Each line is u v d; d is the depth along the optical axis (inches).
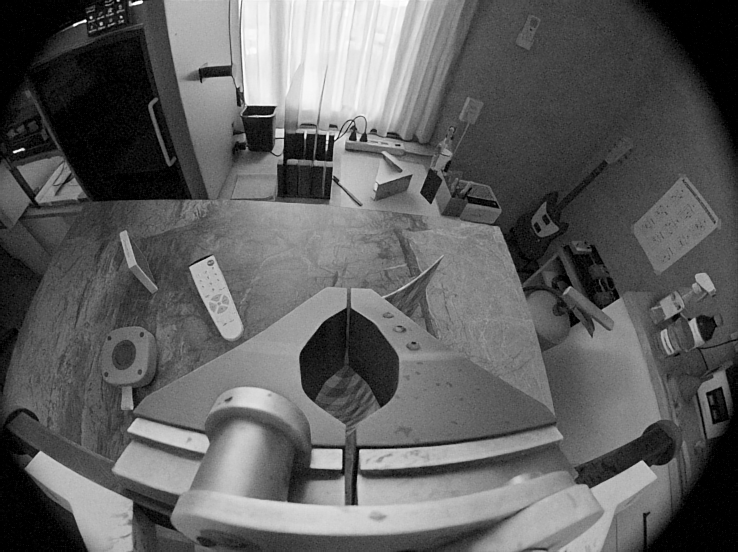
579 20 23.97
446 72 33.09
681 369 19.72
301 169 31.70
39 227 28.10
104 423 12.13
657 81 25.95
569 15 23.83
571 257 45.01
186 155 22.55
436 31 27.98
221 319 17.69
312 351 2.98
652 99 28.58
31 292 38.05
